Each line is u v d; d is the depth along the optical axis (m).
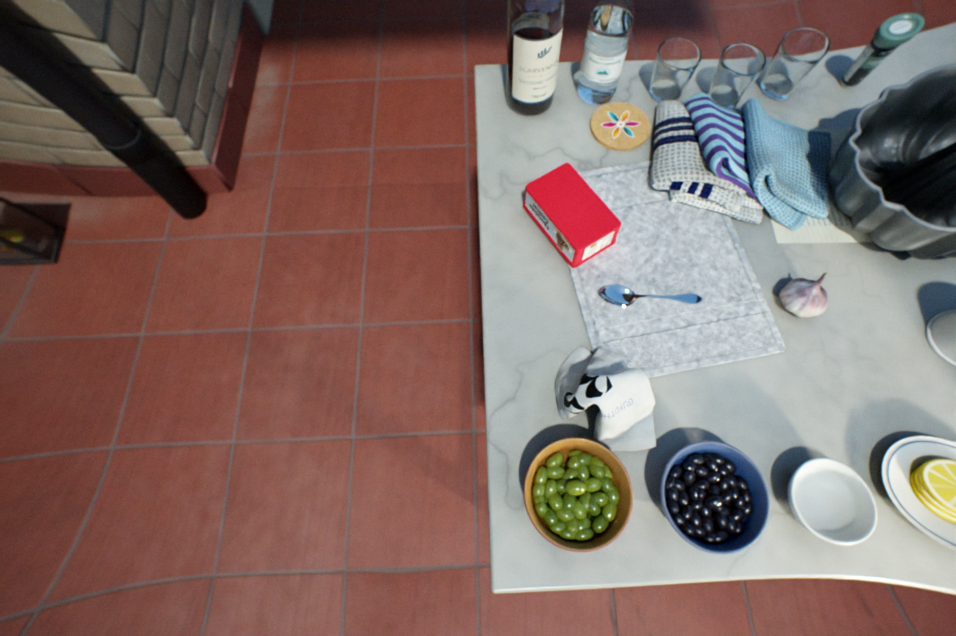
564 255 0.697
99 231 1.617
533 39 0.673
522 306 0.682
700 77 0.838
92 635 1.212
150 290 1.538
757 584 1.231
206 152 1.529
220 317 1.503
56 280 1.551
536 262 0.707
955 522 0.573
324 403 1.404
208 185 1.629
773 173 0.682
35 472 1.344
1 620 1.238
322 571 1.247
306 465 1.342
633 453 0.609
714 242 0.713
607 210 0.676
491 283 0.695
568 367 0.637
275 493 1.315
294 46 1.929
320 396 1.412
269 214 1.639
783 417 0.624
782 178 0.719
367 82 1.854
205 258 1.579
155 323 1.496
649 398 0.574
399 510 1.299
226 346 1.468
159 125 1.396
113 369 1.443
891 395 0.634
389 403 1.403
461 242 1.597
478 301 1.519
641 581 0.557
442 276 1.552
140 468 1.339
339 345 1.468
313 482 1.325
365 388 1.420
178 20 1.448
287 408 1.399
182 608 1.219
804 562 0.563
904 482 0.585
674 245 0.712
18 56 1.142
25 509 1.313
